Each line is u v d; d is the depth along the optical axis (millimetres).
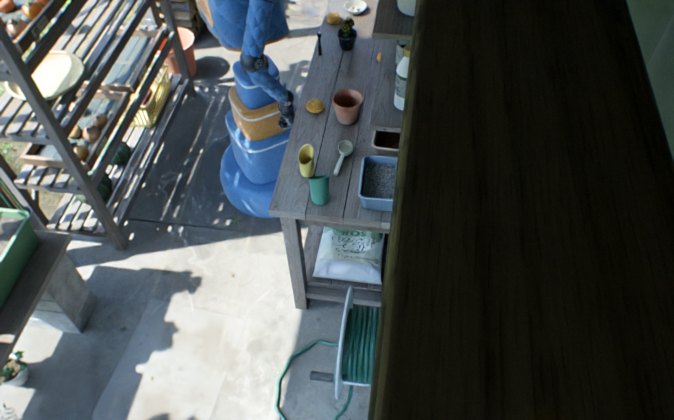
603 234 115
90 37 2620
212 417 2350
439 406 94
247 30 2040
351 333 1599
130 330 2600
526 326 103
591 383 96
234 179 2917
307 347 2517
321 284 2550
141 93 2865
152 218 2999
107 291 2729
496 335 102
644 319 104
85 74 2453
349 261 2513
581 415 93
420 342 102
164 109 3289
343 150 2161
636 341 101
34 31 2058
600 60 150
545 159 128
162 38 3110
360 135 2220
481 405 94
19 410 2382
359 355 1588
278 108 2452
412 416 94
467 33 158
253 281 2749
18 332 2138
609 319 104
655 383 96
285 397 2396
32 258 2335
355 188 2053
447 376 98
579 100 140
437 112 139
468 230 117
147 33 3127
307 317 2625
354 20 2700
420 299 107
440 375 98
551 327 103
